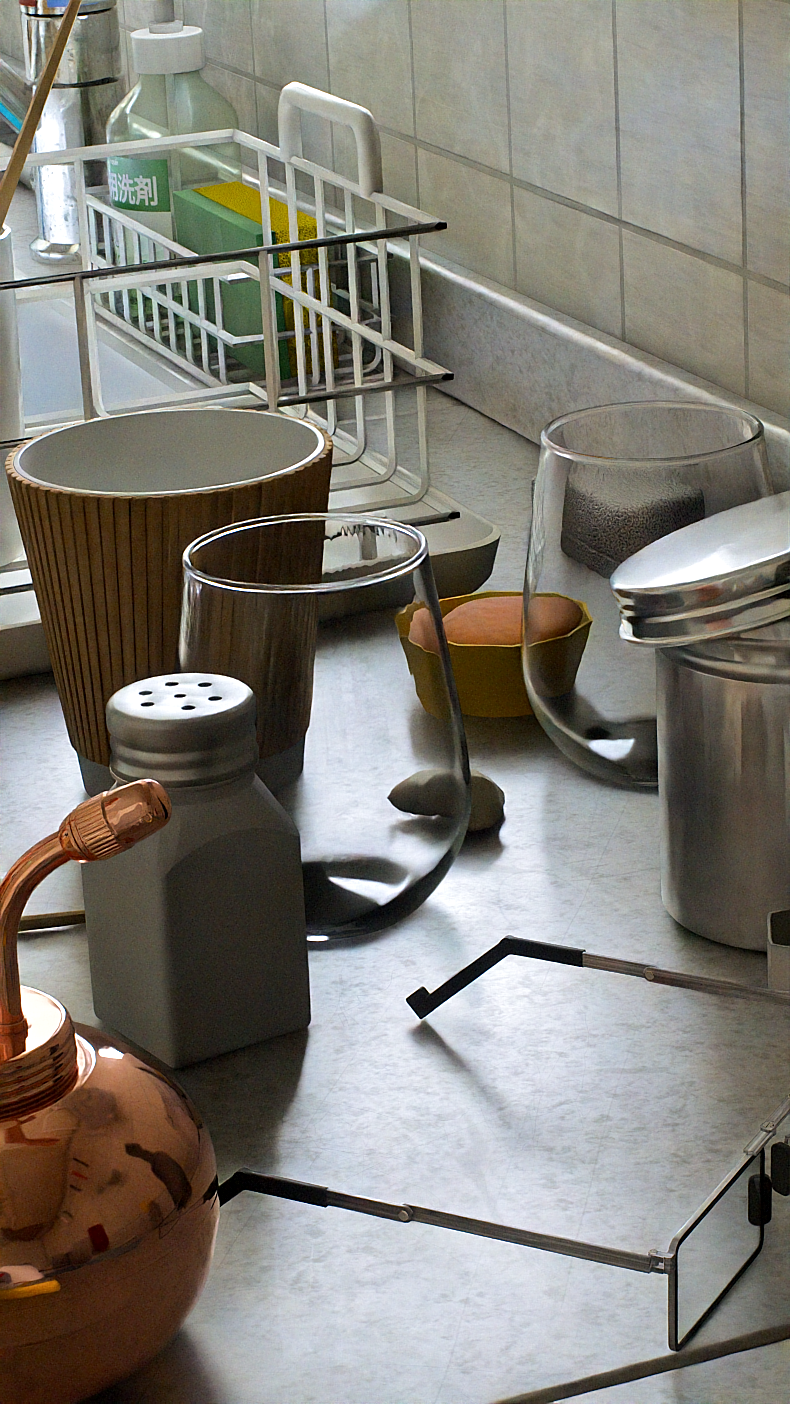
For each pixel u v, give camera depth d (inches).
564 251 56.49
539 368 57.03
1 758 44.99
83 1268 28.52
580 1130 34.18
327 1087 35.37
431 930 39.02
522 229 57.94
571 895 39.76
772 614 36.50
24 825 42.70
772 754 37.03
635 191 53.59
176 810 35.32
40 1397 28.94
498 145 58.26
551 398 56.78
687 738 37.67
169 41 65.70
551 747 44.34
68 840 28.66
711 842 37.81
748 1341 30.26
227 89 70.77
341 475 55.60
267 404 48.43
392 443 51.89
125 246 66.27
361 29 63.20
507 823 41.96
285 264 61.46
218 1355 30.43
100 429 44.04
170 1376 30.13
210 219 63.29
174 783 35.18
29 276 72.26
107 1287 28.69
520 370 57.79
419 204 62.05
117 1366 29.20
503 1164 33.58
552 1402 29.49
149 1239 28.93
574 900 39.62
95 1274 28.59
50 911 40.09
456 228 60.63
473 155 59.34
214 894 35.53
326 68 65.23
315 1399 29.65
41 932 39.53
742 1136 33.87
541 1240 30.06
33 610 50.28
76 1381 28.98
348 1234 32.41
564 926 38.93
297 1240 32.35
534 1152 33.78
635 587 37.35
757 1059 35.47
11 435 48.22
